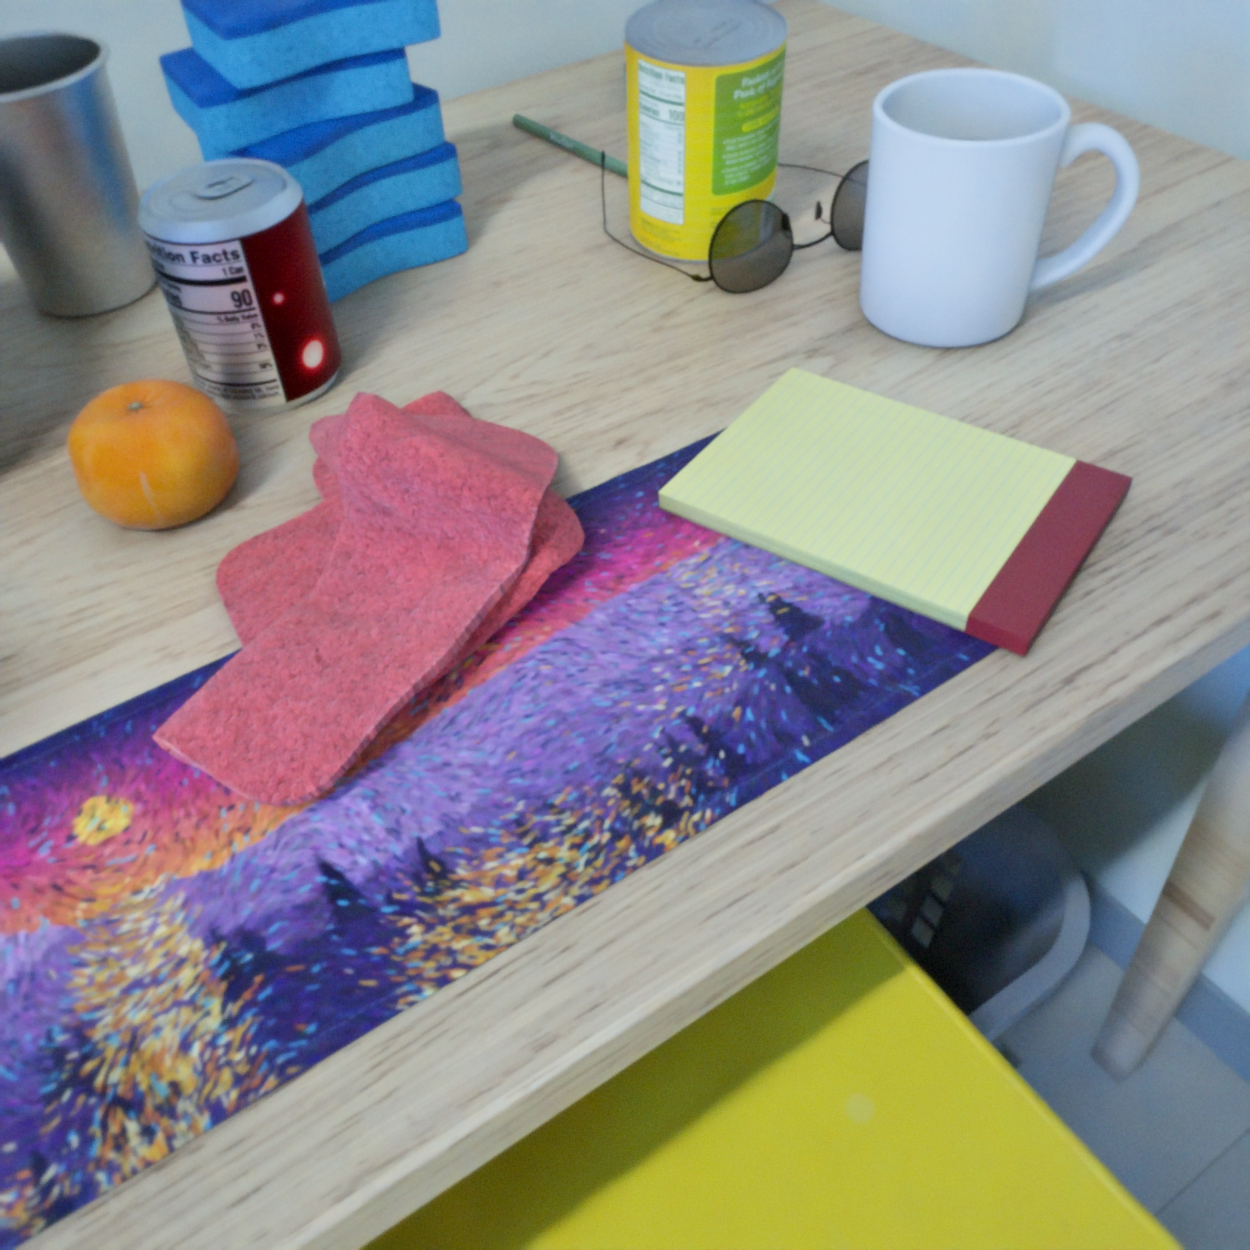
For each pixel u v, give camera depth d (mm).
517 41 803
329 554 453
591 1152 581
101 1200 294
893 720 390
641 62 548
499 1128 311
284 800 363
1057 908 914
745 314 574
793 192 663
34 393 555
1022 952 956
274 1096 310
